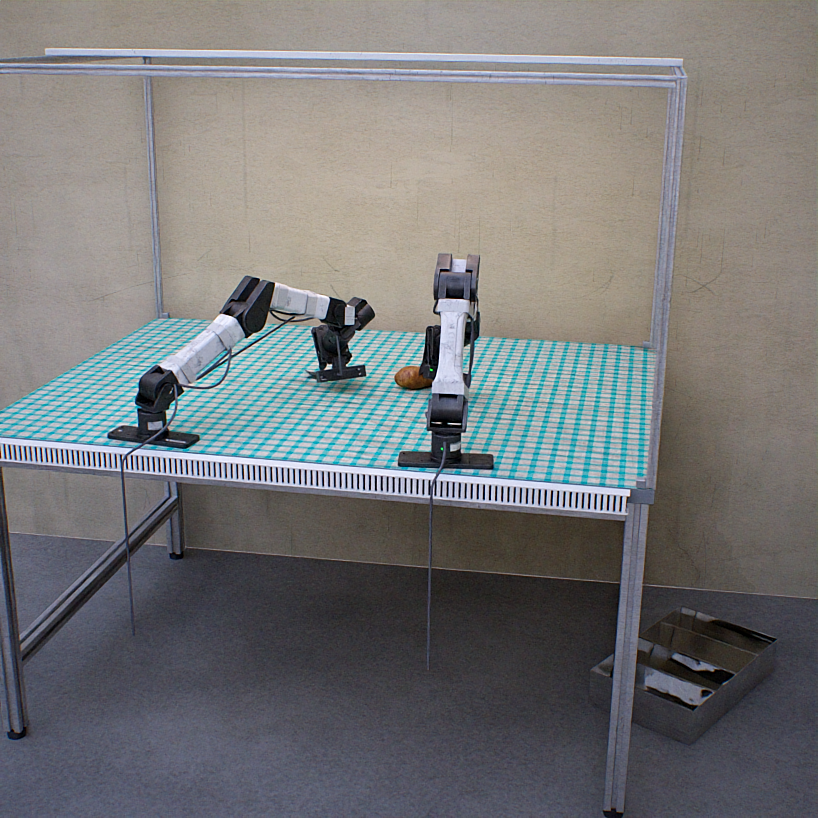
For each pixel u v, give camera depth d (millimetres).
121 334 3809
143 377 2624
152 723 3004
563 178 3434
